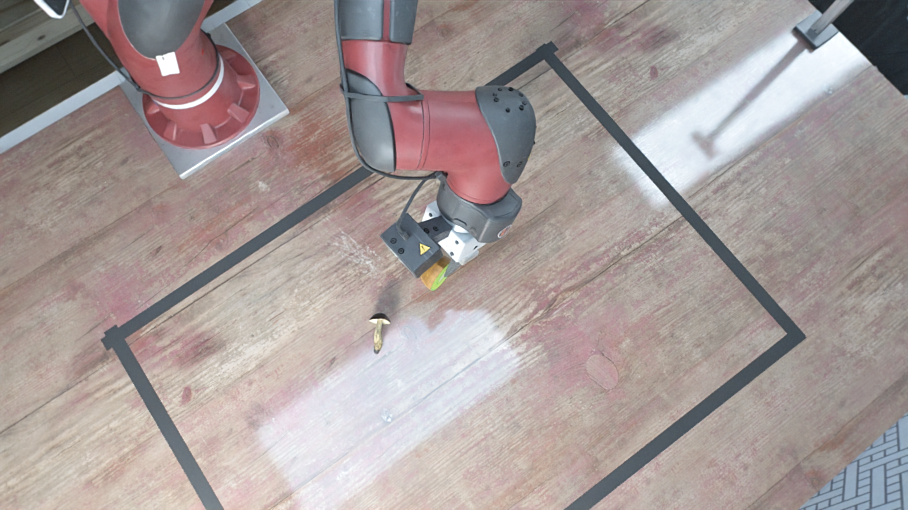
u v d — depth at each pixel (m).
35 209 1.040
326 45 1.127
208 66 0.945
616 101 1.105
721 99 1.109
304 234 1.034
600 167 1.072
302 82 1.107
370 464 0.941
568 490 0.935
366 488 0.932
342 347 0.986
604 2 1.158
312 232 1.035
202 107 0.999
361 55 0.565
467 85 1.110
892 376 0.985
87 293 1.004
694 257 1.032
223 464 0.938
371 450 0.946
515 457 0.946
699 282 1.021
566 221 1.045
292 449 0.945
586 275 1.021
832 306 1.013
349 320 0.997
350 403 0.964
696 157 1.079
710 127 1.094
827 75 1.124
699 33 1.143
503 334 0.995
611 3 1.158
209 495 0.926
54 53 2.068
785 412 0.968
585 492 0.934
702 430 0.960
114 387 0.966
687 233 1.042
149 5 0.739
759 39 1.142
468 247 0.779
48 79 2.043
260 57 1.119
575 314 1.004
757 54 1.133
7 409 0.955
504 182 0.680
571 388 0.974
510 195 0.726
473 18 1.146
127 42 0.794
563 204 1.053
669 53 1.132
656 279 1.021
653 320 1.003
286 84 1.106
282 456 0.942
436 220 0.756
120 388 0.965
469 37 1.135
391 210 1.047
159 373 0.972
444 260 0.850
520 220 1.045
